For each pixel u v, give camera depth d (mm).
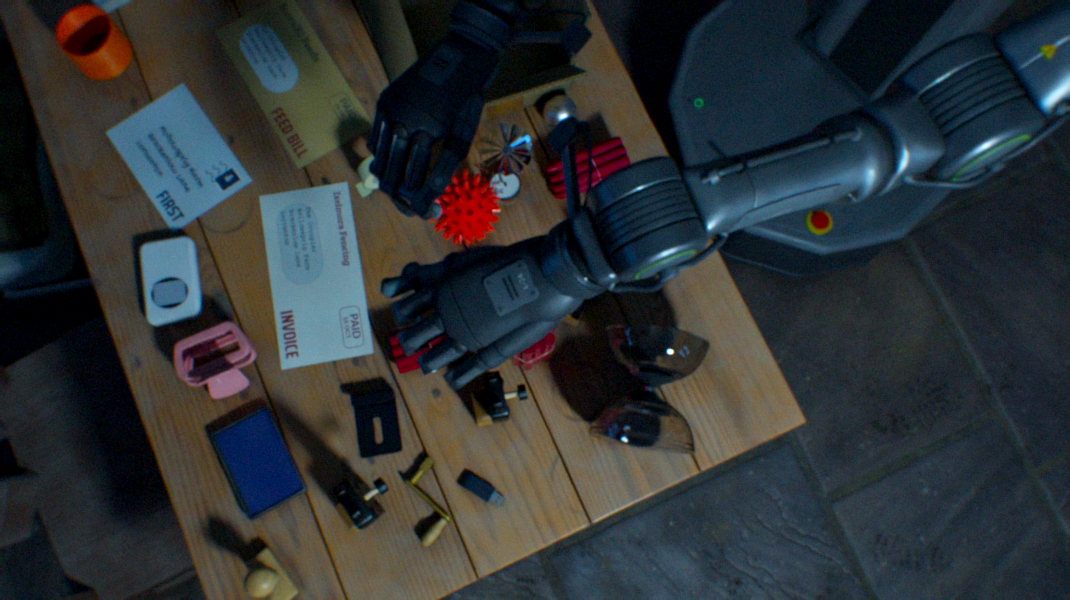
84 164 1068
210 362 981
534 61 1105
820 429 1769
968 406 1786
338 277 1043
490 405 901
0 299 1584
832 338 1810
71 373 1307
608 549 1710
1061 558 1725
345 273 1044
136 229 1052
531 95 1068
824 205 1598
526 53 1107
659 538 1717
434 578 973
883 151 695
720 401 1022
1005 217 1875
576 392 1020
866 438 1767
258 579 897
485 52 817
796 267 1704
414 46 1022
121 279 1038
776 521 1730
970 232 1866
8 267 1461
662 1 1969
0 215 1409
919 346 1812
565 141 680
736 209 640
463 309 705
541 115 1094
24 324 1782
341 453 1000
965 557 1722
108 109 1084
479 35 809
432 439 1005
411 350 759
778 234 1588
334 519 984
